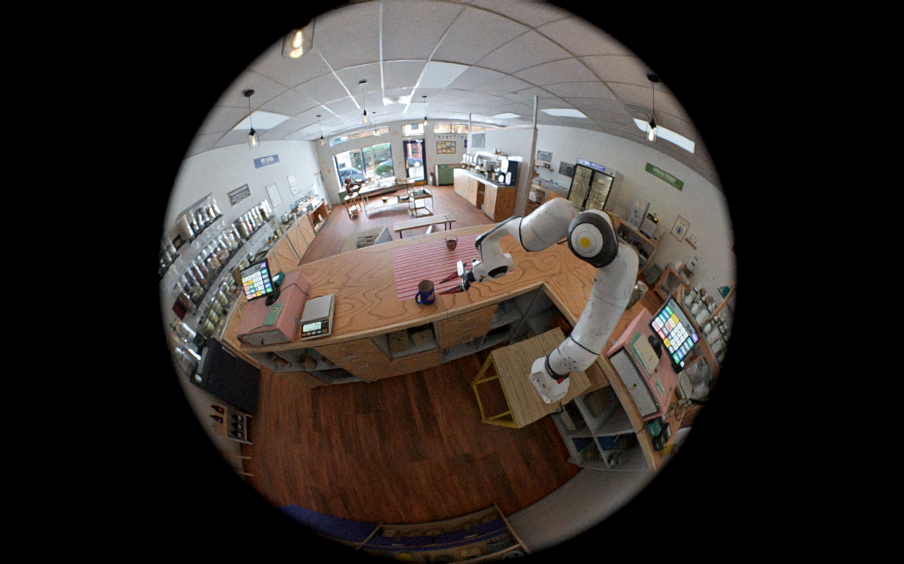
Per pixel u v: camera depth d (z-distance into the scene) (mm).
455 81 1625
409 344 1035
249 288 512
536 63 720
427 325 1123
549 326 1050
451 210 4359
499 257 600
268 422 659
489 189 3531
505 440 925
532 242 413
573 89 985
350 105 1968
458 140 5820
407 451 872
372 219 4151
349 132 4233
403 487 599
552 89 1252
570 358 330
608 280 260
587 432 557
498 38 443
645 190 1783
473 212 4250
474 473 720
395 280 975
